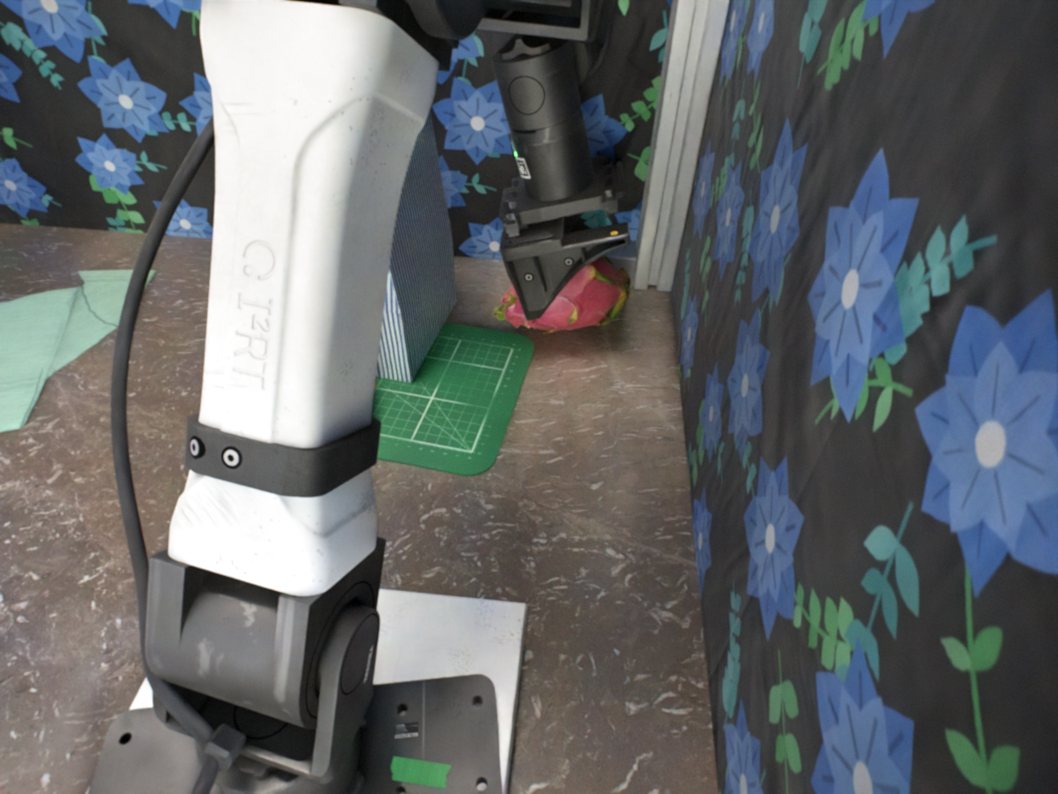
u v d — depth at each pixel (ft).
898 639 0.604
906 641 0.590
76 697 1.246
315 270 0.710
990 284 0.513
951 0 0.605
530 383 1.904
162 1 1.892
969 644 0.502
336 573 0.815
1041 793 0.418
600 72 1.910
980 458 0.507
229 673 0.805
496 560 1.480
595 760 1.188
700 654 1.335
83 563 1.451
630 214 2.207
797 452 0.905
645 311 2.169
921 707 0.558
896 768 0.589
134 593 1.402
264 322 0.724
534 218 1.695
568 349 2.019
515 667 1.248
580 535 1.534
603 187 1.678
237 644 0.801
